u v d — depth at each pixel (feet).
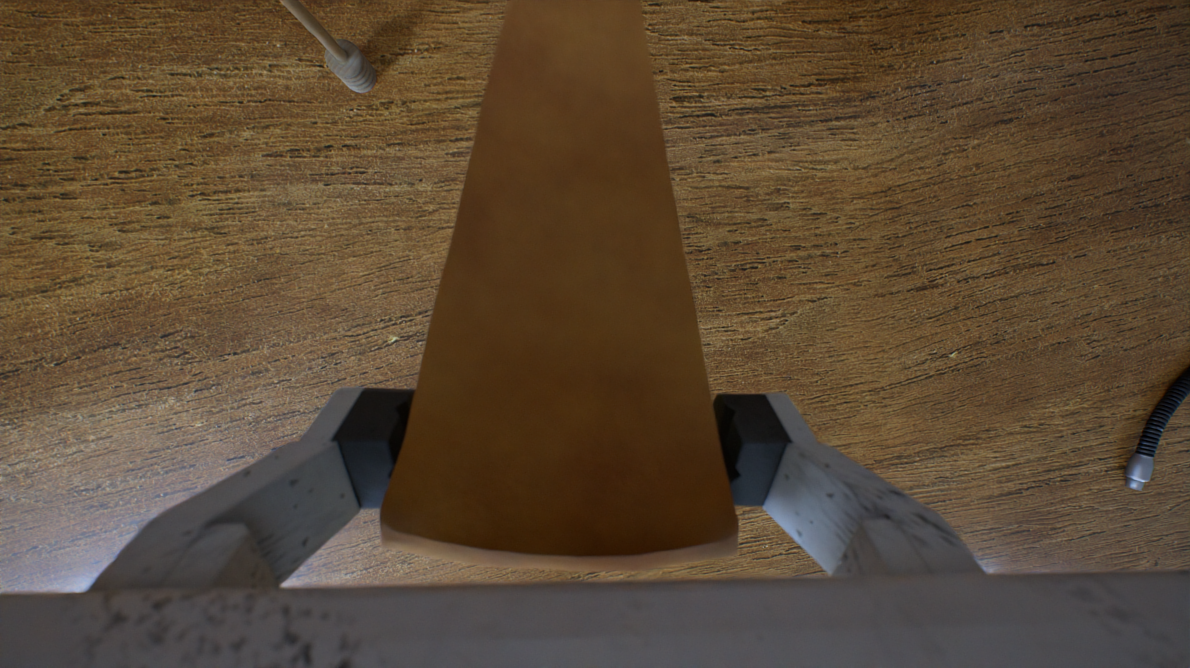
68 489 0.982
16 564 0.990
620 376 0.243
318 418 0.268
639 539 0.250
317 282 0.987
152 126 0.905
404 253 1.002
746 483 0.293
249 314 0.979
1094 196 1.211
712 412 0.247
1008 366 1.253
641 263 0.229
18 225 0.900
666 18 1.003
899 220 1.147
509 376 0.242
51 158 0.891
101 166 0.904
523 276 0.232
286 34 0.913
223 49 0.902
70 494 0.984
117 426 0.976
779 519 0.294
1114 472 1.356
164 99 0.901
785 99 1.064
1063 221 1.209
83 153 0.896
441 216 1.001
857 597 0.166
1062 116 1.164
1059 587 0.175
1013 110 1.144
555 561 0.260
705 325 1.119
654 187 0.224
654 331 0.236
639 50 0.209
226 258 0.957
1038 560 1.367
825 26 1.052
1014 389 1.266
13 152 0.881
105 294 0.937
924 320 1.197
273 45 0.912
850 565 0.229
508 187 0.223
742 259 1.107
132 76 0.889
